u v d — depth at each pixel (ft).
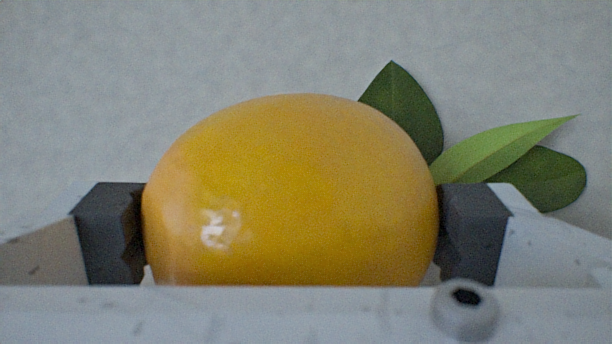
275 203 0.235
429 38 0.445
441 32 0.445
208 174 0.244
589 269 0.234
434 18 0.449
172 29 0.467
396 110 0.422
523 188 0.403
